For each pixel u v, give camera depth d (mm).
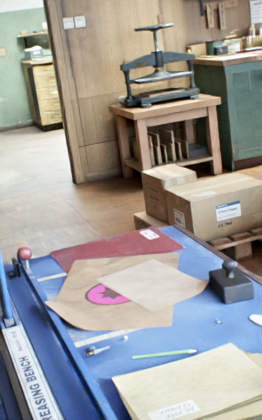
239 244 3486
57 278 1613
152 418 970
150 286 1488
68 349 1165
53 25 5237
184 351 1184
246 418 950
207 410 973
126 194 5099
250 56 5106
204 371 1079
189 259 1621
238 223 3508
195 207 3391
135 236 1833
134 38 5491
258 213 3538
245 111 5238
